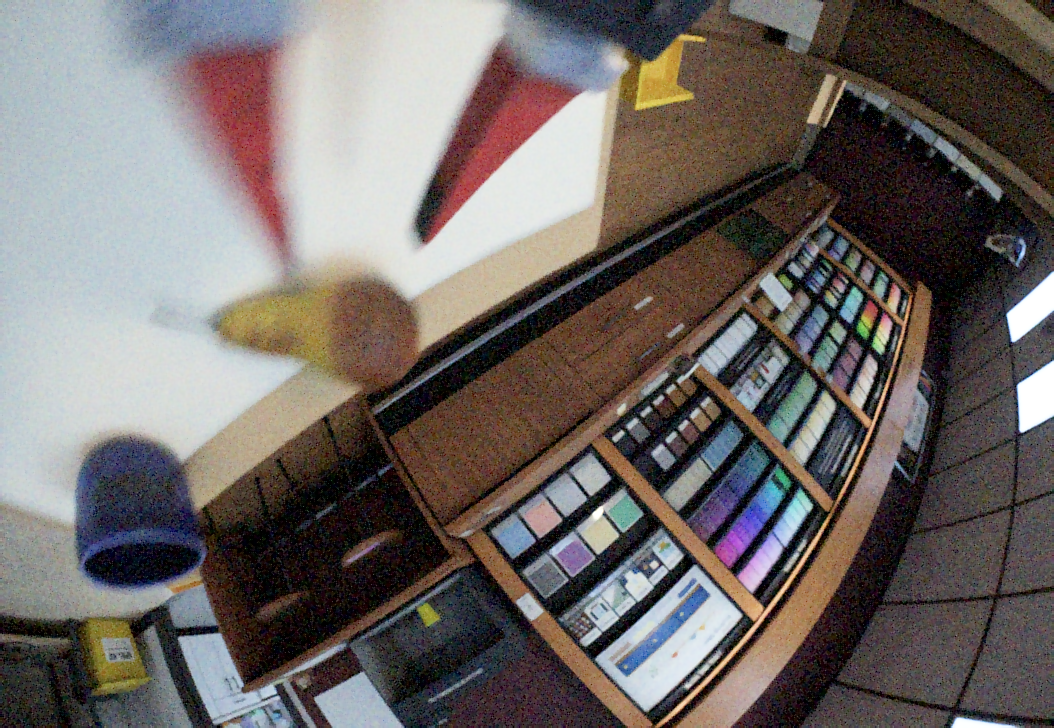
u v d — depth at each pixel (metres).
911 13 0.172
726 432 1.790
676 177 1.938
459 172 0.094
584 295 1.857
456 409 1.491
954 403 1.803
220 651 1.753
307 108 0.107
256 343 0.142
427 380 1.598
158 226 0.090
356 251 0.181
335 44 0.093
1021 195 0.166
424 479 1.335
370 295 0.160
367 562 1.383
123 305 0.094
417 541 1.664
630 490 1.611
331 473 1.779
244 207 0.059
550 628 1.282
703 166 2.041
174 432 0.154
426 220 0.114
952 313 2.569
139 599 1.063
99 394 0.100
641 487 1.603
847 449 1.671
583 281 1.818
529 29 0.056
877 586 1.362
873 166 2.815
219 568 1.184
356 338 0.154
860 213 3.338
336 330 0.149
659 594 1.426
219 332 0.132
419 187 0.178
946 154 1.611
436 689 0.964
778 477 1.634
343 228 0.165
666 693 1.118
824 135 3.133
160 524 0.111
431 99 0.142
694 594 1.355
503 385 1.550
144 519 0.104
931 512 1.397
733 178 2.496
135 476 0.112
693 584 1.380
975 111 0.177
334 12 0.082
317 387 0.231
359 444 1.784
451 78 0.139
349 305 0.153
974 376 1.668
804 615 1.113
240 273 0.137
